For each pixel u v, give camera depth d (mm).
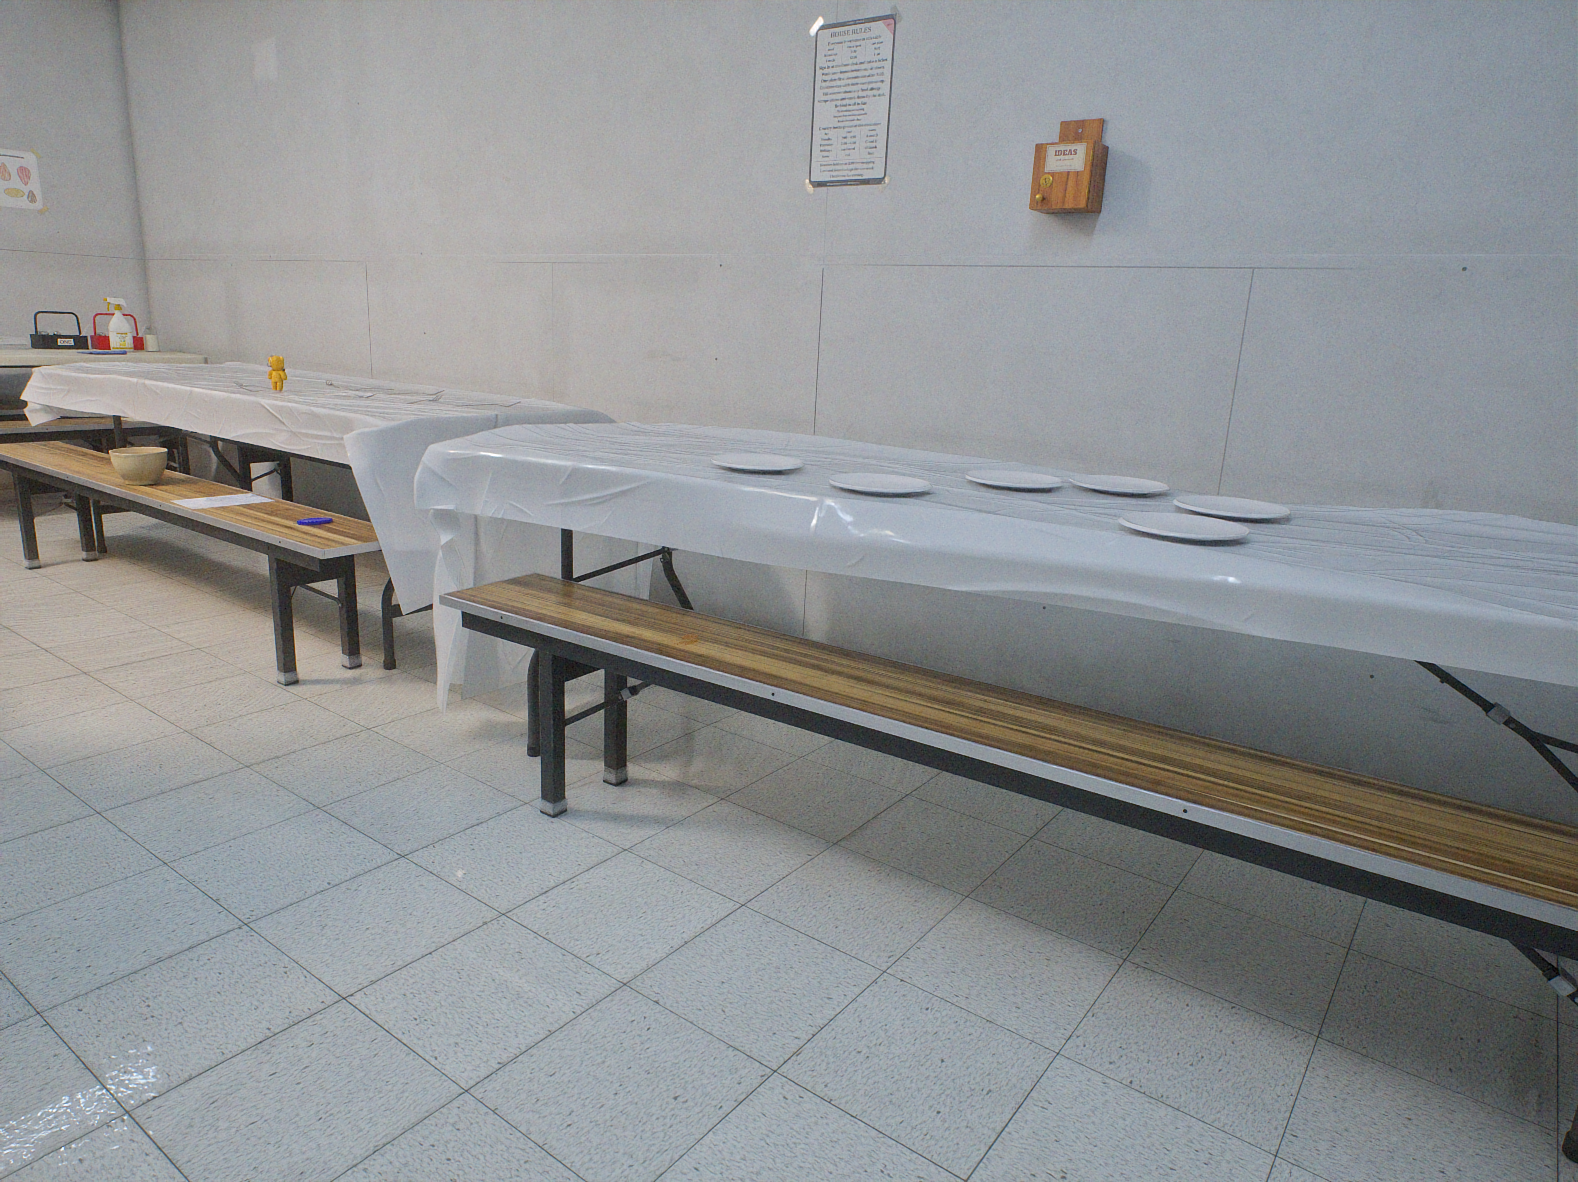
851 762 2512
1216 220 2397
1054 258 2642
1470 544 1685
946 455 2435
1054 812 2300
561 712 2127
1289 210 2303
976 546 1580
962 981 1687
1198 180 2405
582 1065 1458
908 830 2185
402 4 4006
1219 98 2348
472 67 3830
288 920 1764
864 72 2870
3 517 4714
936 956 1751
